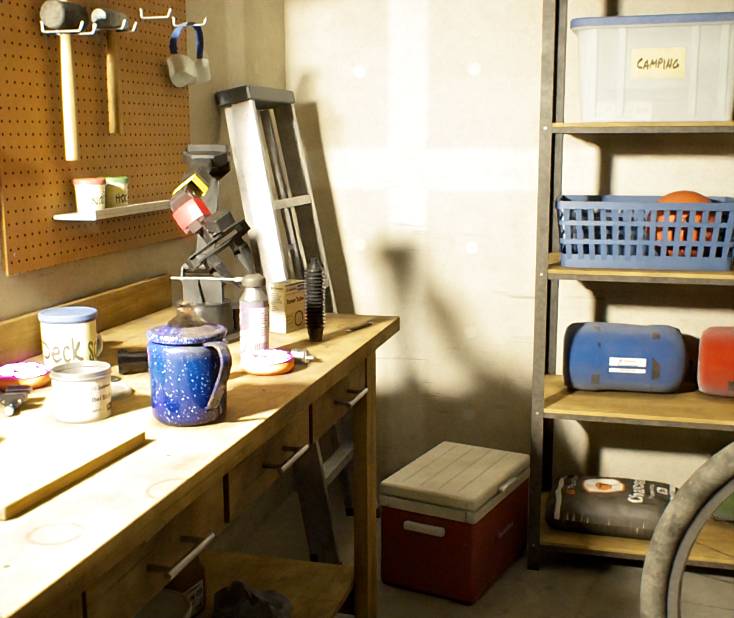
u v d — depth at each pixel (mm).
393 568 2946
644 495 3102
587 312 3354
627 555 2990
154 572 1336
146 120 2464
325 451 3700
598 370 3084
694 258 2865
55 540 1107
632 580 3002
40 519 1168
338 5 3394
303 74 3469
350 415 3410
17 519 1169
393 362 3568
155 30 2490
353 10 3383
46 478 1254
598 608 2825
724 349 3019
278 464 1719
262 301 1967
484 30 3280
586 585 2970
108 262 2358
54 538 1113
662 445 3366
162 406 1532
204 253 2232
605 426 3406
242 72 3108
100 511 1193
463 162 3375
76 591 1047
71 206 2151
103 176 2275
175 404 1522
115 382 1822
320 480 2994
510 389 3471
